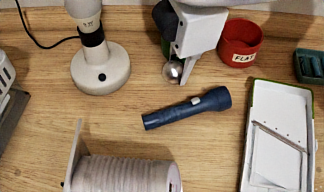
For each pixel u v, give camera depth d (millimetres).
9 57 596
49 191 430
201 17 360
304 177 419
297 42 616
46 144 478
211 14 364
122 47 570
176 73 520
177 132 493
